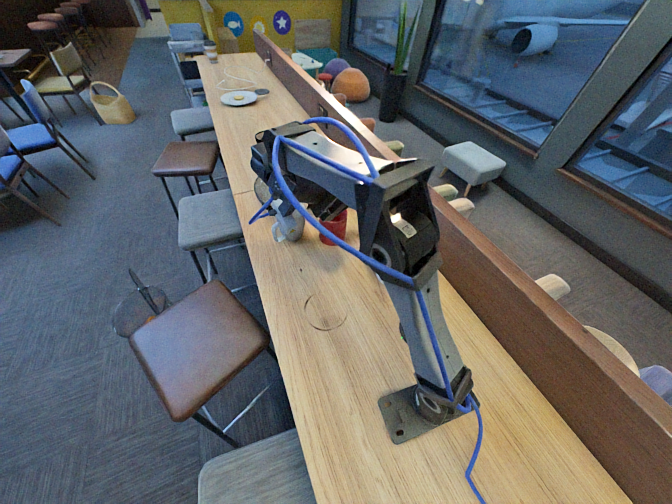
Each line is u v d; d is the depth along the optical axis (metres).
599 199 2.003
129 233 2.130
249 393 1.395
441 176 2.807
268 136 0.390
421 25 3.085
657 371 0.968
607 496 0.405
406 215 0.300
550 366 0.469
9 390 1.364
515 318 0.509
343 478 0.410
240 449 0.681
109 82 4.395
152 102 3.897
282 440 0.684
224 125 1.204
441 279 0.670
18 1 4.483
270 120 1.255
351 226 0.788
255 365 1.490
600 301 1.850
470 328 0.584
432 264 0.299
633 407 0.367
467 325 0.588
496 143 2.643
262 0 4.064
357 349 0.544
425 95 3.295
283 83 1.580
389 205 0.282
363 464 0.422
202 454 1.221
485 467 0.424
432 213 0.294
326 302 0.615
